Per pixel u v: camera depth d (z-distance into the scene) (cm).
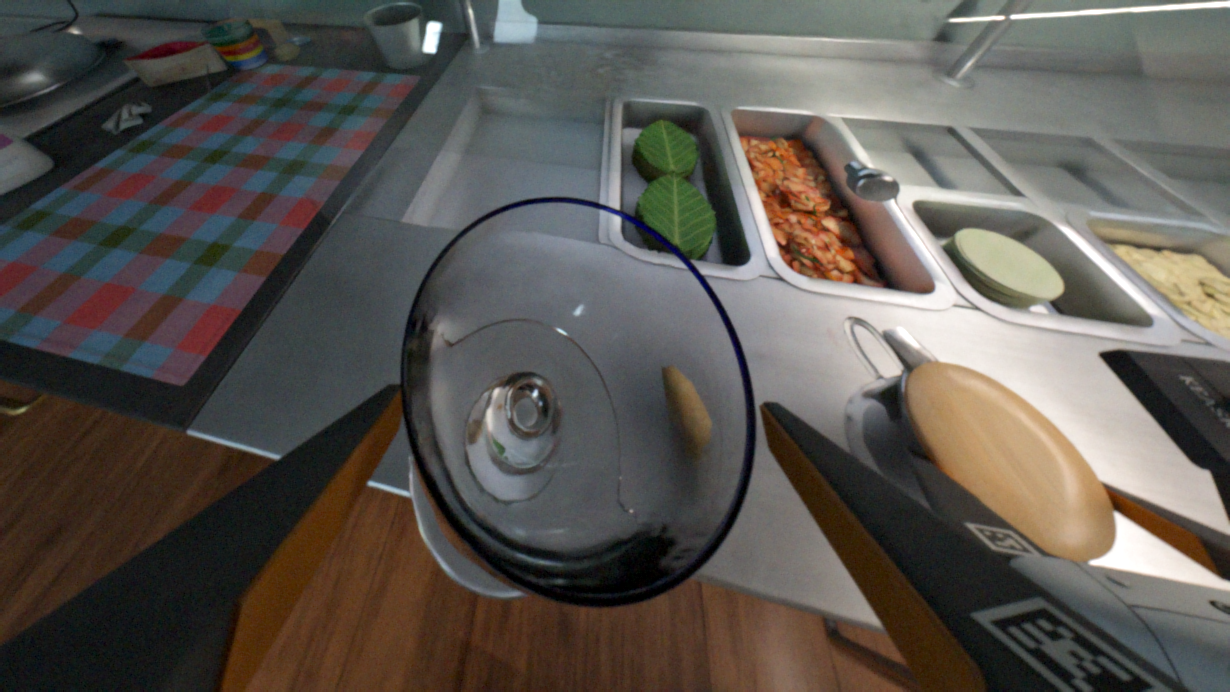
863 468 7.8
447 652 61.5
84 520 74.8
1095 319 42.4
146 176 59.3
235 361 38.4
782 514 28.6
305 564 6.5
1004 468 22.2
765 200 58.3
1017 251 45.9
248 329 40.5
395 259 46.5
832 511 7.2
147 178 58.9
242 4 104.7
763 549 27.2
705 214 51.5
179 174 59.4
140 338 40.1
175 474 79.7
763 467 30.6
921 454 23.9
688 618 63.3
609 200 52.3
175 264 46.9
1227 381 14.9
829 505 7.3
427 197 58.2
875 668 38.7
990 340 37.3
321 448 8.2
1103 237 48.9
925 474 21.6
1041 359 35.9
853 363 36.2
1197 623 13.2
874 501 7.0
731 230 51.4
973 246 46.6
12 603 66.9
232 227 51.0
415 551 70.1
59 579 68.9
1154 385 15.0
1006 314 38.9
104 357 38.7
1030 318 38.5
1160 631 13.0
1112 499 21.6
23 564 70.5
